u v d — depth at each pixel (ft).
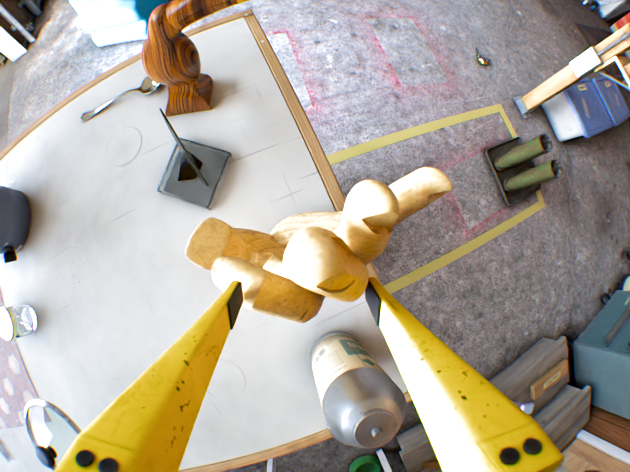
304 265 0.277
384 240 0.341
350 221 0.309
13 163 1.134
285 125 1.276
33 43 3.799
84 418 1.095
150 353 1.164
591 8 5.583
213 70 1.266
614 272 4.627
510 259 4.312
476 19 4.669
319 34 4.286
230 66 1.274
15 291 1.098
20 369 1.061
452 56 4.491
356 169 4.171
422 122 4.316
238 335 1.205
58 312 1.126
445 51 4.485
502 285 4.270
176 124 1.236
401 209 0.427
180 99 1.142
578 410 3.068
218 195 1.233
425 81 4.383
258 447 1.174
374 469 3.862
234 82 1.270
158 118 1.230
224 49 1.278
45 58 3.826
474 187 4.324
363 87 4.272
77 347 1.126
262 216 1.243
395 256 4.140
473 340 4.171
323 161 1.277
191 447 1.145
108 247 1.176
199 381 0.249
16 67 3.732
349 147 4.184
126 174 1.203
